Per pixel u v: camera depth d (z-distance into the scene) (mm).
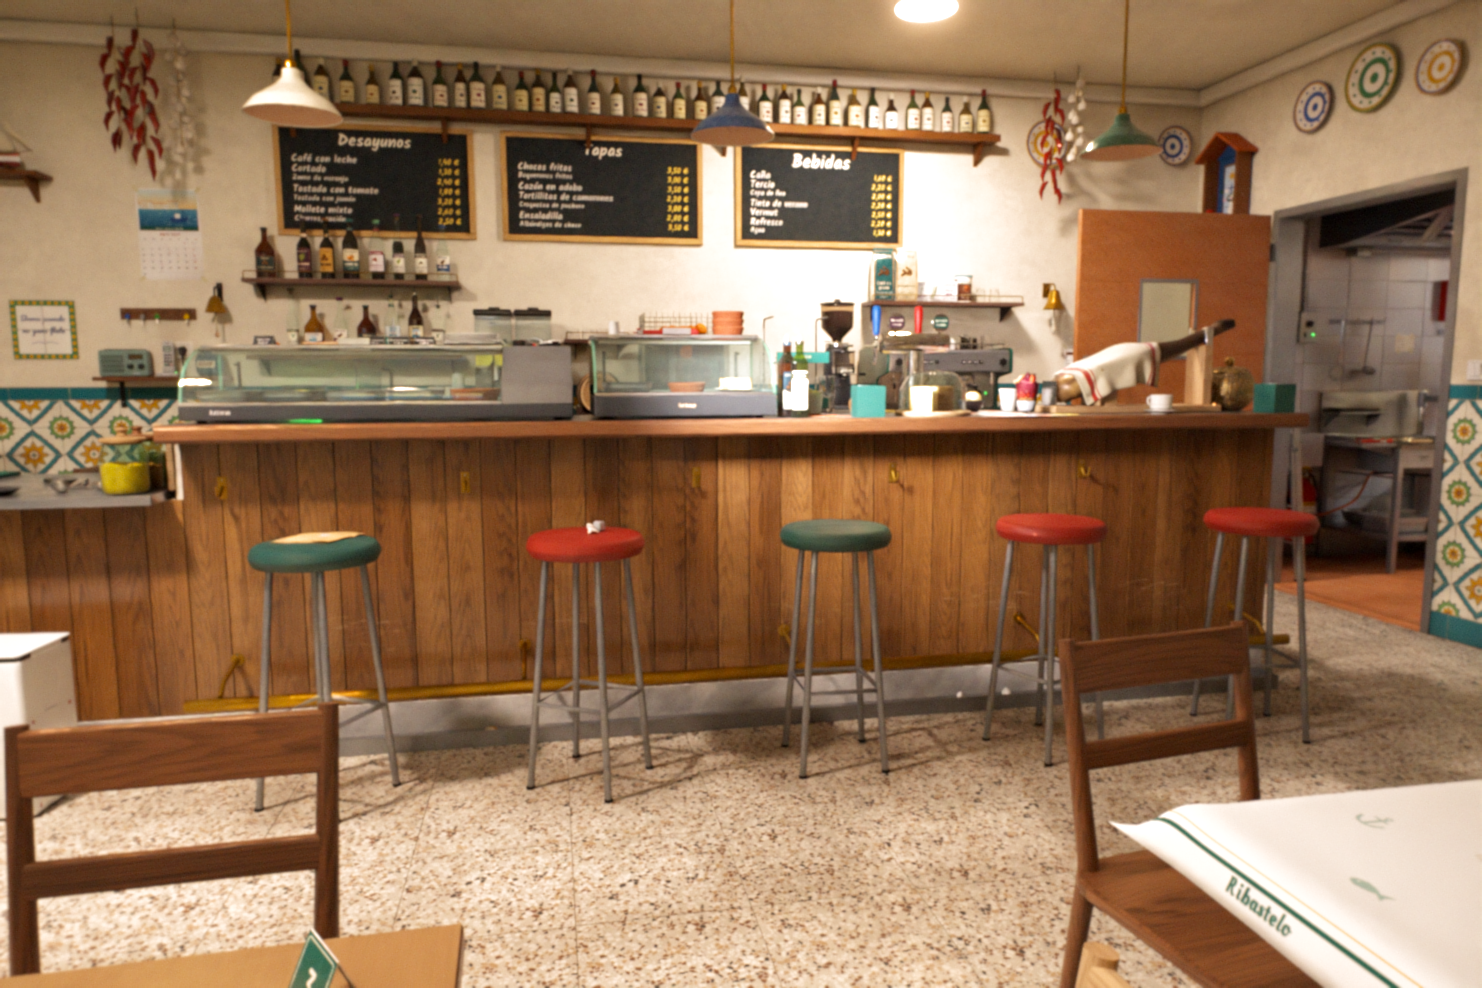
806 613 3581
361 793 2893
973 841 2584
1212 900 1441
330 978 708
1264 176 5603
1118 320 5381
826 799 2843
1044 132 5920
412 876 2411
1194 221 5398
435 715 3361
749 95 5570
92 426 5124
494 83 5215
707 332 5224
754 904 2279
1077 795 1531
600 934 2158
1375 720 3480
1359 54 4886
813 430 3359
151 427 5178
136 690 3170
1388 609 5125
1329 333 6481
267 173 5140
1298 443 5692
